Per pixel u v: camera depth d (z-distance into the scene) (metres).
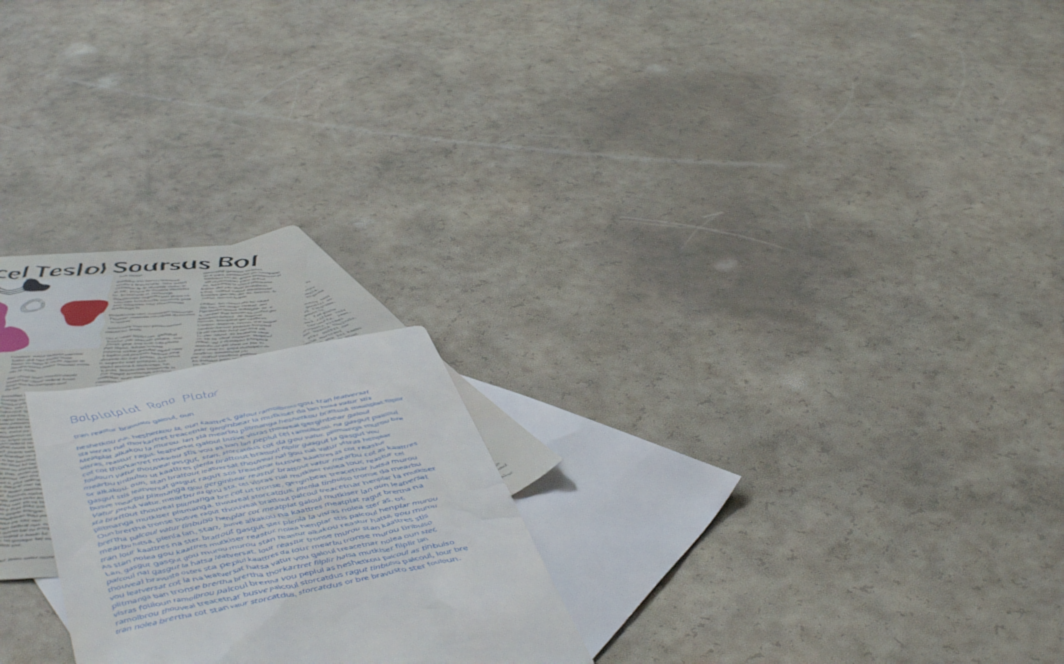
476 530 0.876
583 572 0.855
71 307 1.028
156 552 0.861
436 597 0.840
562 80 1.251
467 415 0.947
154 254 1.072
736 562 0.864
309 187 1.137
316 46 1.293
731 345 1.004
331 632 0.821
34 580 0.850
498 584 0.847
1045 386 0.975
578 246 1.083
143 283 1.047
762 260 1.072
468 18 1.329
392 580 0.849
